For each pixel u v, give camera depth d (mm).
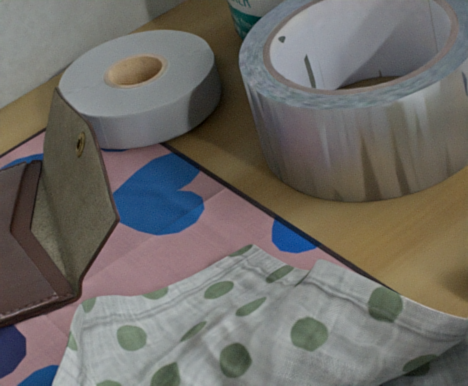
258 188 534
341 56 569
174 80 578
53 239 532
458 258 472
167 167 558
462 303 452
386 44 565
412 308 392
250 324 424
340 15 557
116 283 503
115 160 572
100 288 503
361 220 502
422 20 545
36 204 555
